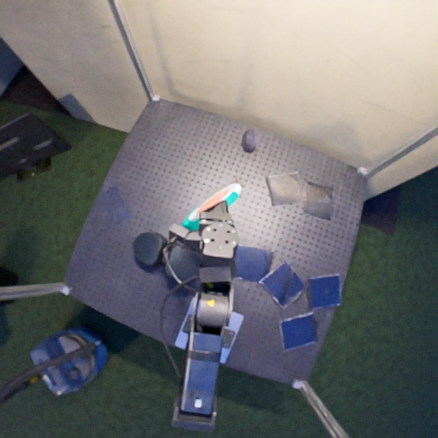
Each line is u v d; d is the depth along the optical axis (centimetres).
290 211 88.1
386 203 166.9
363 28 42.8
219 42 67.0
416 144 59.2
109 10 61.5
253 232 86.4
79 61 97.0
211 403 33.6
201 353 34.3
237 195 57.9
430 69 42.2
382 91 58.5
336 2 39.6
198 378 34.3
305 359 77.0
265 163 91.9
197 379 34.3
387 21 37.6
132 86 109.6
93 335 132.5
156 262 76.7
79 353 94.5
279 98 84.2
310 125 92.0
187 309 80.8
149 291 81.8
